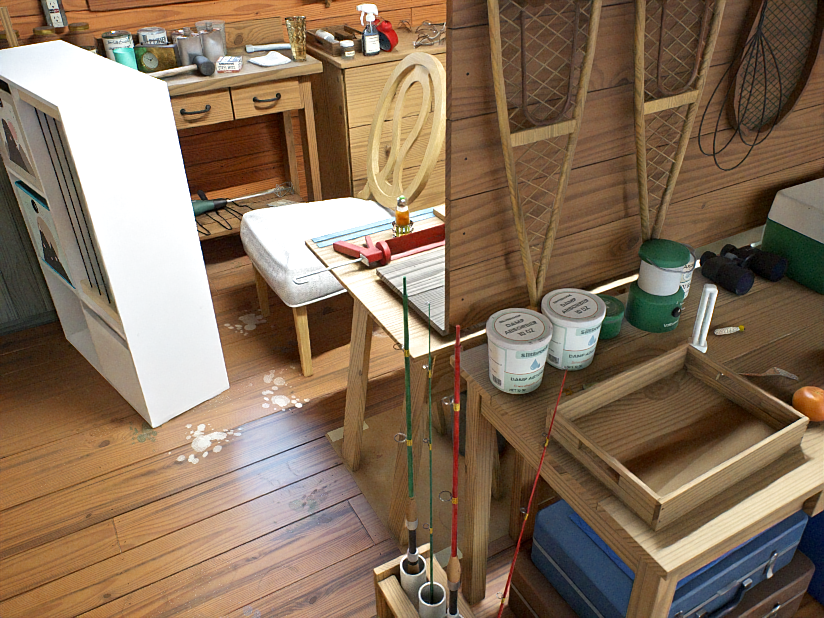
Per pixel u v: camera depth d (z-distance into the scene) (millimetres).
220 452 2266
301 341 2478
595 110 1314
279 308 2962
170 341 2271
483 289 1392
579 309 1340
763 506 1095
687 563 1019
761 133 1543
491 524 2005
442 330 1503
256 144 3354
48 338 2812
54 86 1918
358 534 1986
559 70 1230
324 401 2462
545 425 1253
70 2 2731
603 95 1307
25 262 2695
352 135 3097
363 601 1812
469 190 1258
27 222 2513
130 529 2019
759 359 1399
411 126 3221
